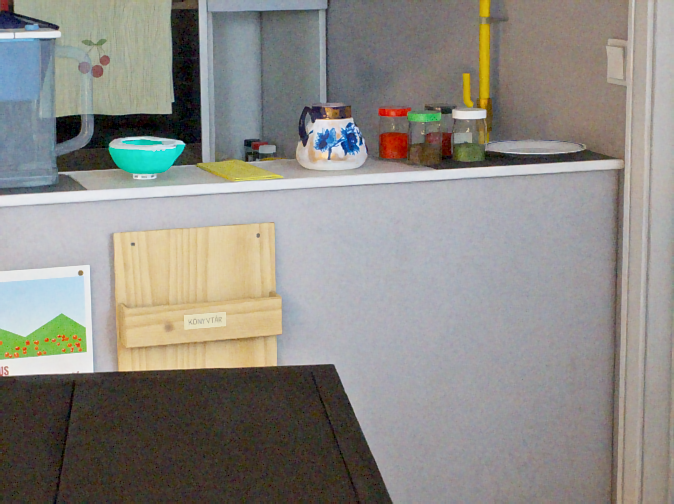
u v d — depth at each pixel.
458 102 3.729
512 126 3.476
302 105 4.694
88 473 1.413
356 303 2.943
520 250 3.027
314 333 2.927
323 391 1.653
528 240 3.028
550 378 3.092
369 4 4.209
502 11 3.483
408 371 2.998
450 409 3.038
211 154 4.477
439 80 3.822
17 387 1.678
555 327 3.077
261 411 1.587
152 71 4.293
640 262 2.988
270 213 2.863
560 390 3.103
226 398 1.632
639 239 2.985
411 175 2.910
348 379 2.963
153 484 1.384
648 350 3.009
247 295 2.857
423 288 2.979
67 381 1.698
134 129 4.835
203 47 4.382
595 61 3.120
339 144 2.917
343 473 1.408
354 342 2.954
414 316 2.983
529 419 3.093
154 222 2.801
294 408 1.597
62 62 4.217
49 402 1.624
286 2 4.449
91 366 2.797
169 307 2.768
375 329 2.963
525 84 3.405
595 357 3.115
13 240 2.731
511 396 3.073
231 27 4.990
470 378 3.040
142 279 2.793
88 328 2.784
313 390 1.657
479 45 3.453
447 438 3.046
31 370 2.765
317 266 2.907
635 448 3.053
